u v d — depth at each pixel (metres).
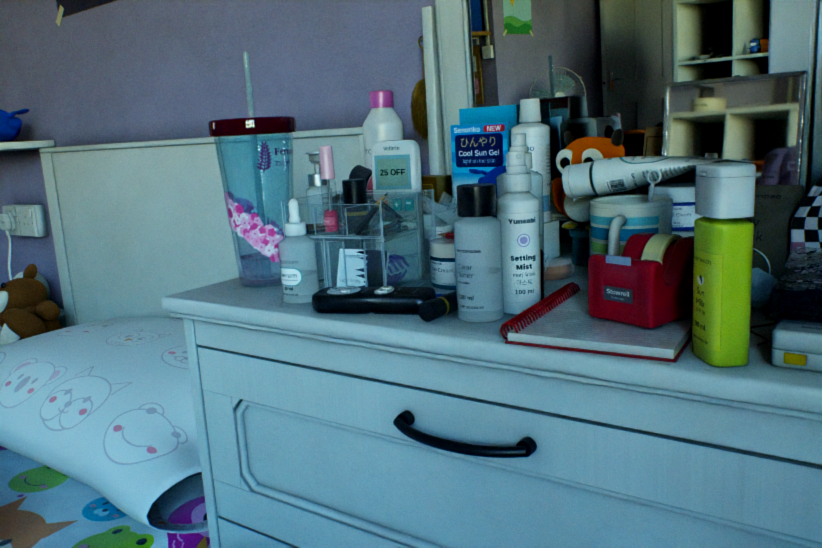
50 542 0.961
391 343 0.659
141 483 0.916
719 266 0.493
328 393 0.748
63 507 1.054
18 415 1.100
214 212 1.503
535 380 0.601
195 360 0.869
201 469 0.905
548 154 0.922
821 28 0.721
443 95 1.078
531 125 0.911
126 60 1.675
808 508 0.495
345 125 1.332
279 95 1.415
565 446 0.597
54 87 1.871
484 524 0.673
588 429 0.581
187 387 1.088
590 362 0.547
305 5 1.334
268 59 1.413
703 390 0.501
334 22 1.302
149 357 1.172
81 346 1.244
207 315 0.809
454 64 1.054
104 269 1.788
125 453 0.957
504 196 0.670
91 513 1.032
